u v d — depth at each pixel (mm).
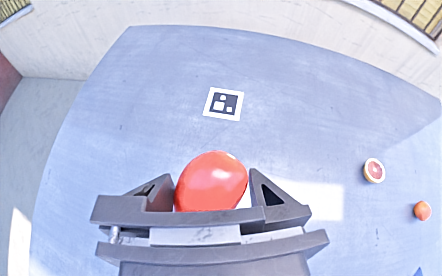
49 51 1079
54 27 828
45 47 1019
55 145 378
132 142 417
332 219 382
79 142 396
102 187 358
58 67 1322
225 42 609
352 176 435
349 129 499
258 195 112
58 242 267
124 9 797
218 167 113
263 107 498
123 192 362
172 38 603
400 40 679
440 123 597
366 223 380
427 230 367
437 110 637
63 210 309
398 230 371
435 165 482
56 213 300
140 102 470
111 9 785
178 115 463
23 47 952
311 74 579
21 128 1174
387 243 354
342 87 573
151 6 794
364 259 337
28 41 894
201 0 762
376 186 427
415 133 534
